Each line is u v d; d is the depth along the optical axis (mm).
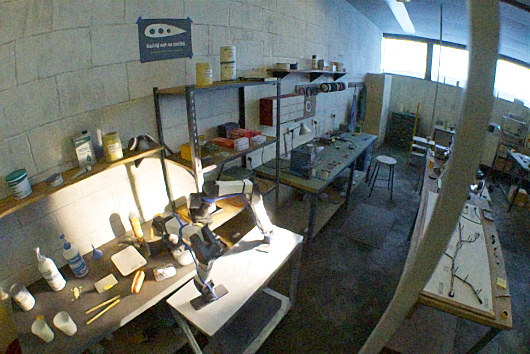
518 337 1128
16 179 752
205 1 1464
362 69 4677
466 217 1637
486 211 1691
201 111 1808
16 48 637
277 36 2238
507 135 4358
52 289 957
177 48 1450
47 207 1020
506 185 3682
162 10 1244
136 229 1442
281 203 3261
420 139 4367
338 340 1623
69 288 996
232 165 2279
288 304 1830
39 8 644
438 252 225
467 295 968
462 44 4398
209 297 1064
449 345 1240
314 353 1535
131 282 1122
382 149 5790
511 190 3300
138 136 1310
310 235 2404
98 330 818
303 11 2453
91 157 1137
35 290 912
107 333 838
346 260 2467
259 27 1999
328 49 3197
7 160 771
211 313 1021
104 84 1139
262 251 1426
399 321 289
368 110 5268
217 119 1966
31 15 625
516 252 2132
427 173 2590
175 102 1594
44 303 858
